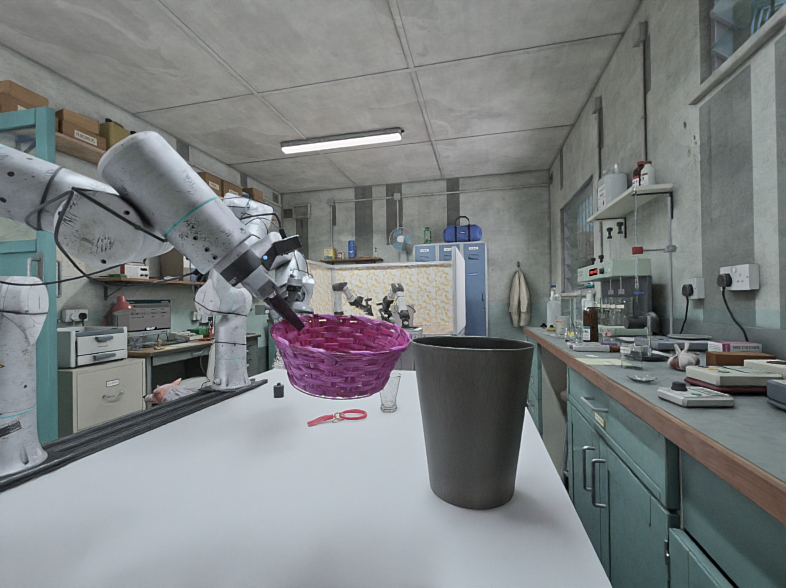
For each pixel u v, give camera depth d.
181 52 2.372
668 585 0.643
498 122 3.375
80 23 2.115
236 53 2.389
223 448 0.950
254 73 2.601
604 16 2.119
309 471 0.815
